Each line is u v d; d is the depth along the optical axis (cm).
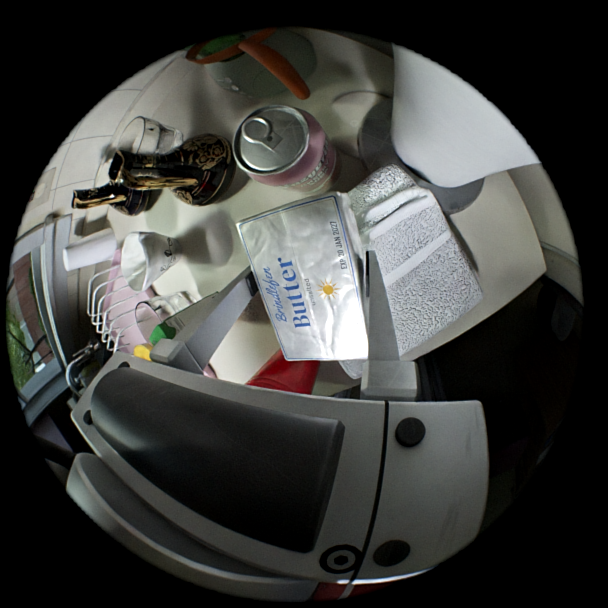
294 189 16.2
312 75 14.9
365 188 16.7
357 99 15.3
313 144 11.1
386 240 18.5
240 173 23.7
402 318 20.7
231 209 26.2
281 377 23.2
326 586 13.0
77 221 29.6
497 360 98.3
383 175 15.3
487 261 17.9
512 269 16.6
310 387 25.4
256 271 12.8
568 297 12.5
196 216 28.4
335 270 11.1
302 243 11.0
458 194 15.5
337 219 9.8
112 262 38.0
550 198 7.2
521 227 14.0
